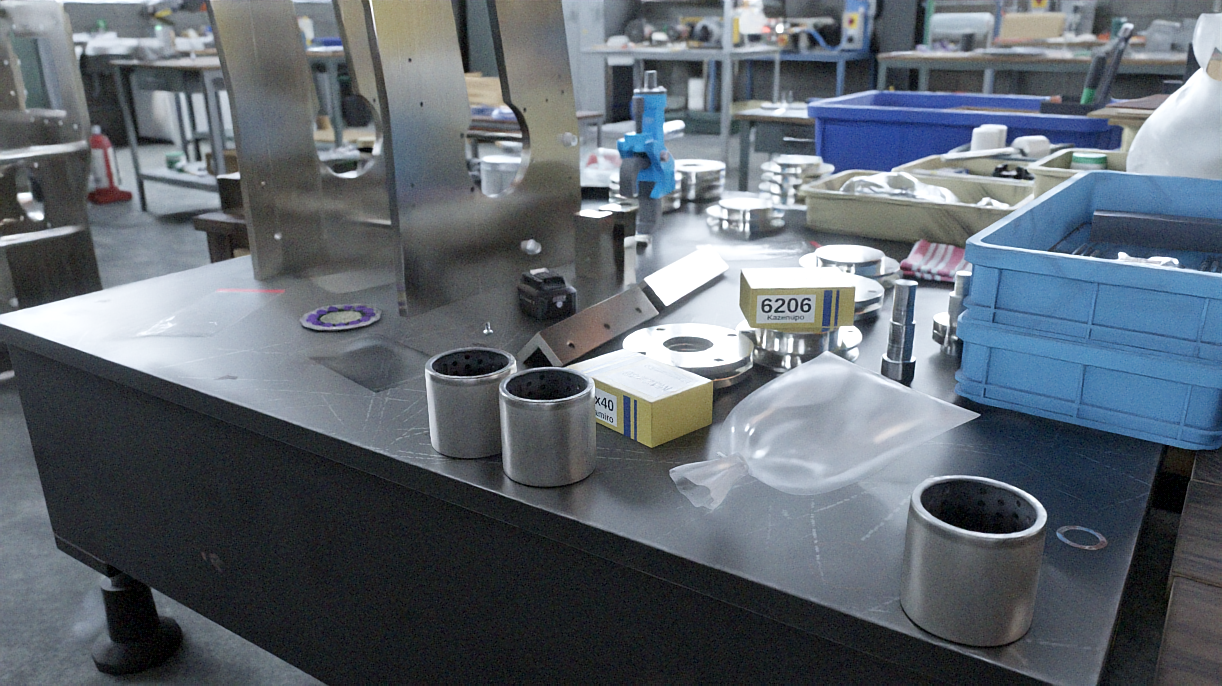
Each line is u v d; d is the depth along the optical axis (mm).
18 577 1886
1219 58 4471
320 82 9302
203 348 1306
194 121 7209
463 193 1471
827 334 1202
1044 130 2476
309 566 1155
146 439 1298
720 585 780
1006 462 950
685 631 834
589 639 908
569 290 1416
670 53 6194
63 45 2588
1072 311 997
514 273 1606
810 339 1196
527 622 952
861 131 2760
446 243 1462
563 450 900
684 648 840
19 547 1993
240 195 2172
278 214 1636
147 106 8326
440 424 967
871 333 1332
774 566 777
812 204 1929
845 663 747
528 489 908
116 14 8228
